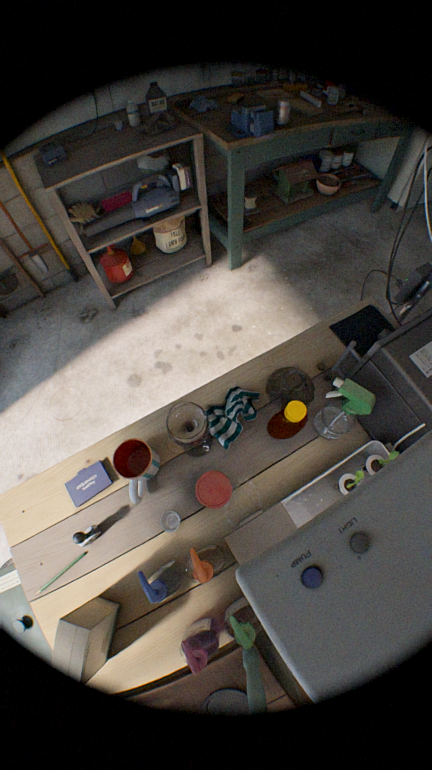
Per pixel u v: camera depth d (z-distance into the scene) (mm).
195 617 551
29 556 594
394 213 2336
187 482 660
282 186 1941
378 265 2078
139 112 1364
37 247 1671
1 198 1348
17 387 1729
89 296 1999
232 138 1225
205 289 1999
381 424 614
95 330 1882
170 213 1595
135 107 1232
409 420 525
